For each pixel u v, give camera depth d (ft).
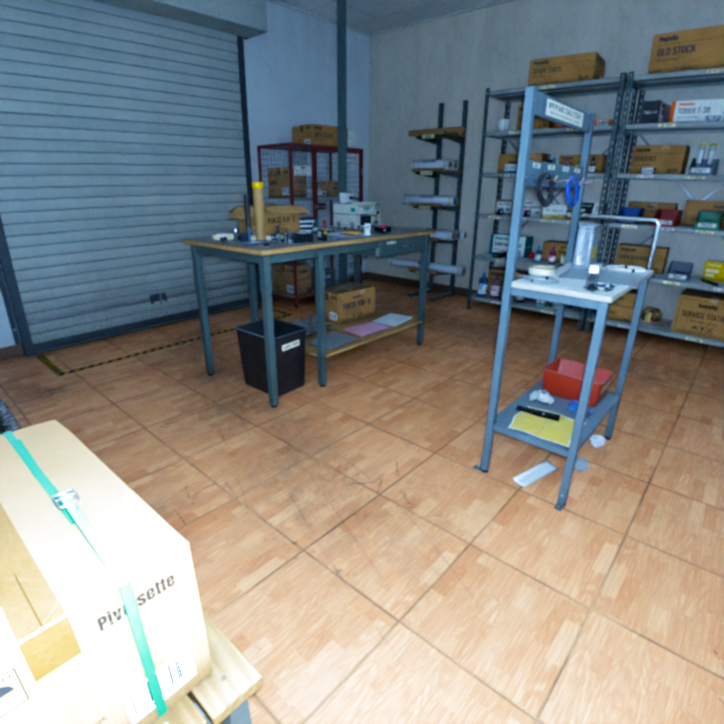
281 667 3.654
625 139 11.604
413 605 4.232
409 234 9.561
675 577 4.486
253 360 8.509
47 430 2.661
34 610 1.503
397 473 6.224
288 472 6.232
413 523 5.292
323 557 4.794
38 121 9.398
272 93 13.649
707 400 8.355
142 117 10.953
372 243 8.919
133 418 7.633
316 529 5.192
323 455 6.633
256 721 3.255
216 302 13.899
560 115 5.199
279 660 3.711
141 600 1.720
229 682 2.094
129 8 10.000
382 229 9.245
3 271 9.613
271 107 13.752
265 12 11.660
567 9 11.692
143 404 8.128
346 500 5.681
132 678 1.770
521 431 5.778
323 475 6.173
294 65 13.957
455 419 7.673
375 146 17.093
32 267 10.043
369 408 8.042
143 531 1.885
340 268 11.959
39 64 9.157
